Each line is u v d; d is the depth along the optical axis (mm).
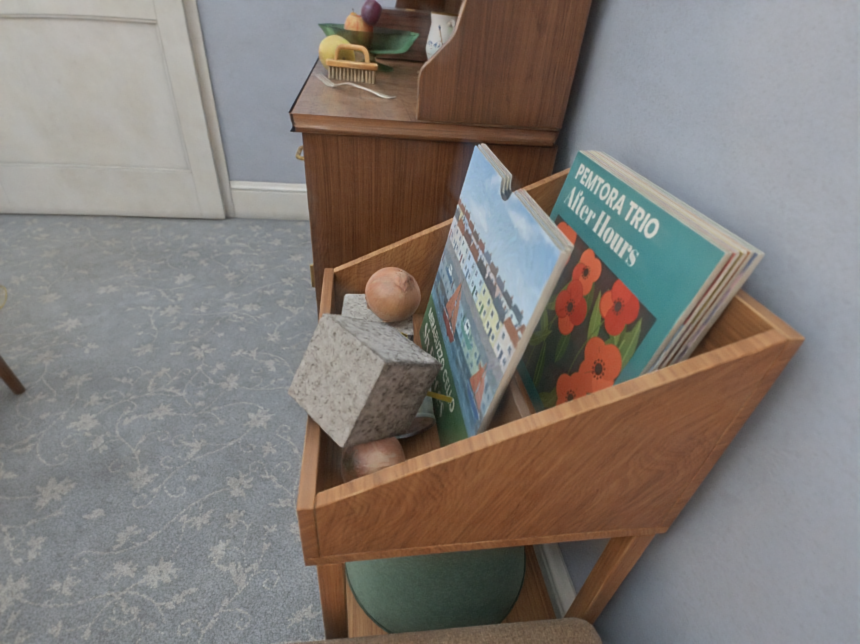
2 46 1830
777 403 413
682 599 539
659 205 464
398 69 1229
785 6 395
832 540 363
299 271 2017
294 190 2370
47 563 950
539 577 867
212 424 1283
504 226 465
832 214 361
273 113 2165
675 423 400
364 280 763
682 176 530
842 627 351
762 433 429
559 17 678
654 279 452
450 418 554
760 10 421
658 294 445
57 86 1946
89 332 1560
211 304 1754
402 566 705
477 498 429
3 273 1804
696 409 392
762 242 426
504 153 782
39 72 1906
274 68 2058
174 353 1510
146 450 1196
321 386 452
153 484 1119
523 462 405
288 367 1500
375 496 405
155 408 1313
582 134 763
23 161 2099
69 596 904
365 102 815
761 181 426
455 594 712
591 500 459
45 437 1202
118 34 1869
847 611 348
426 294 797
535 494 439
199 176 2230
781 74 403
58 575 933
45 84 1935
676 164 540
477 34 677
